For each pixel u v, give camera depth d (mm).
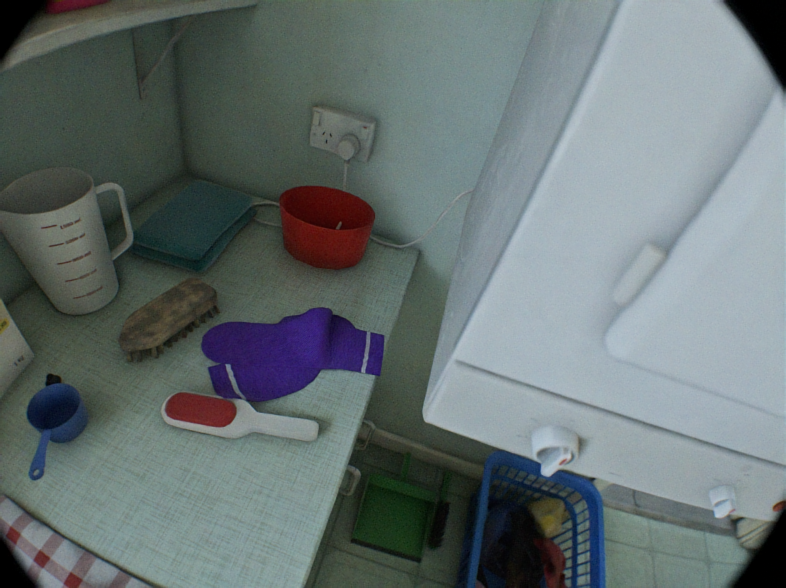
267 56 681
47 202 514
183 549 380
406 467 1351
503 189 355
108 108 615
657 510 1456
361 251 745
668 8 148
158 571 360
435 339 1037
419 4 572
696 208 200
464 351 320
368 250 810
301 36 645
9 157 469
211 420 466
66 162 572
